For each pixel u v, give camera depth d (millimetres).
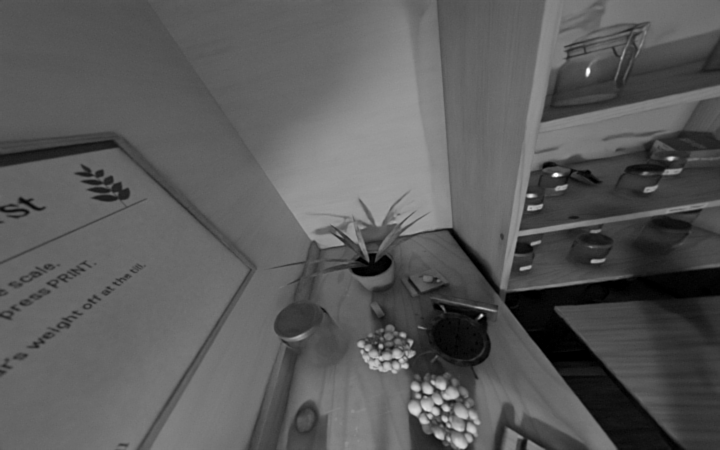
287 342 516
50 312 227
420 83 616
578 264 699
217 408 368
